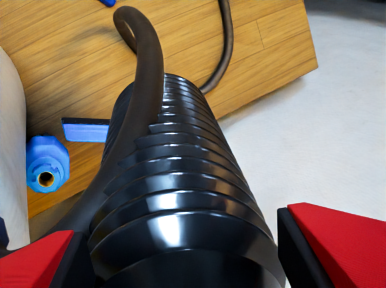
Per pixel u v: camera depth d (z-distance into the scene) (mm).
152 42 161
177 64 454
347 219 56
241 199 91
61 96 413
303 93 563
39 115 410
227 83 490
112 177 99
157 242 72
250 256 76
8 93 263
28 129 410
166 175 87
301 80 602
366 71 559
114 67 426
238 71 489
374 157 391
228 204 82
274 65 507
